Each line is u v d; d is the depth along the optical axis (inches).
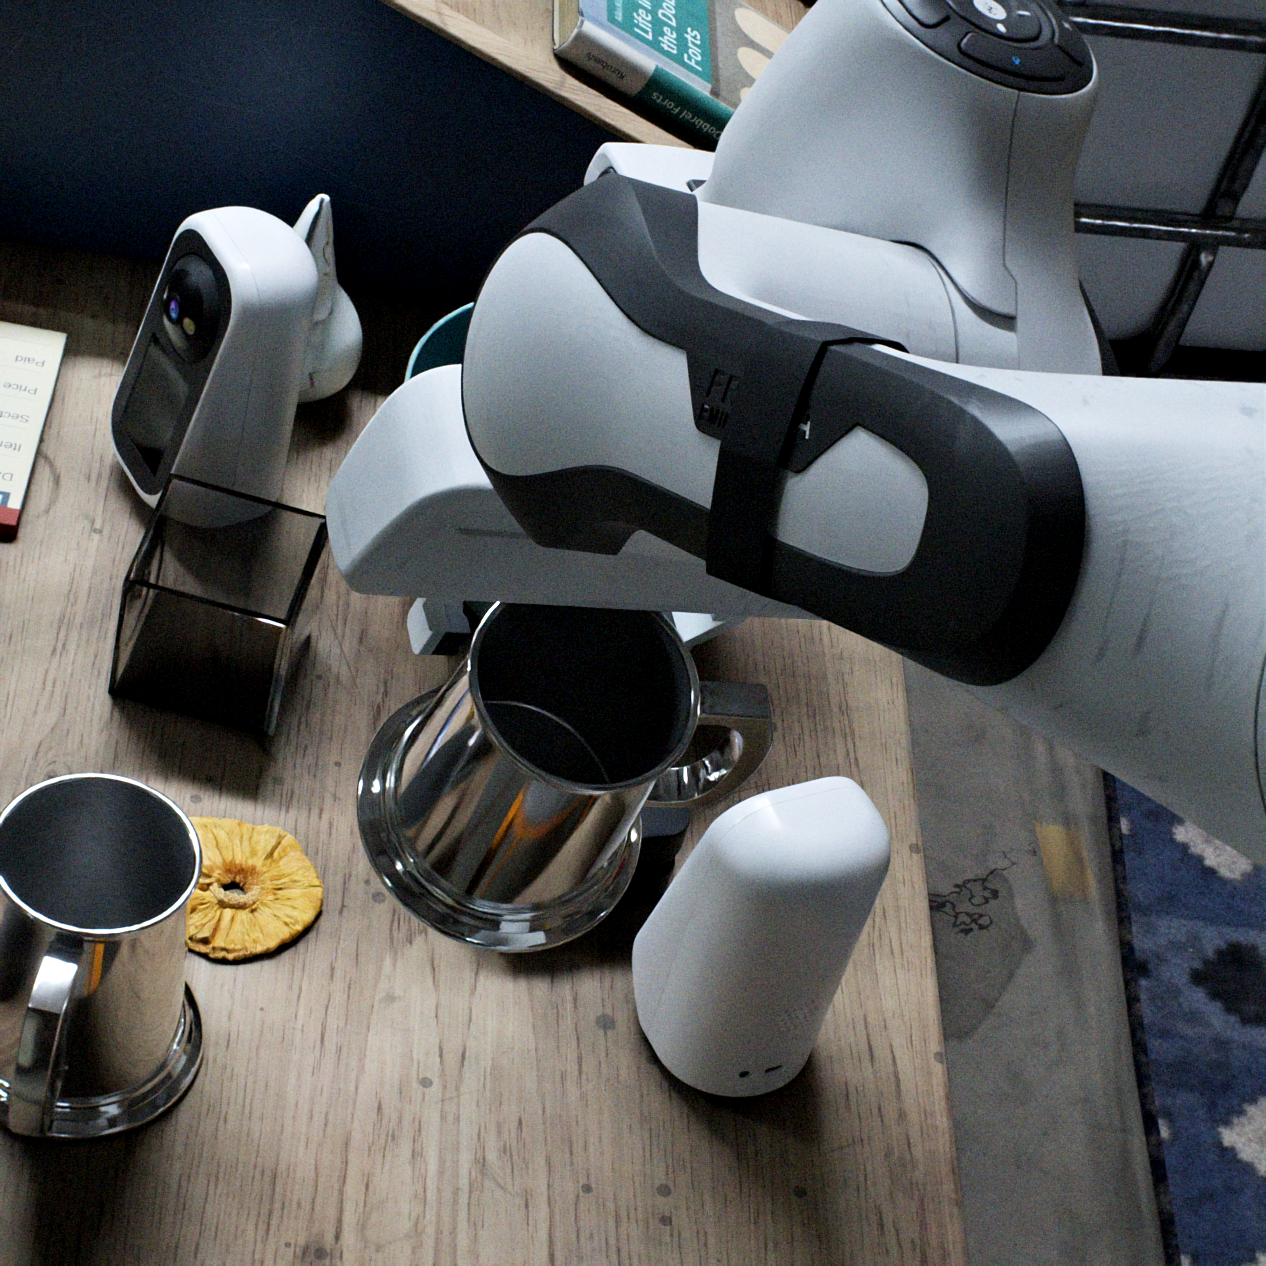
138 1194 47.72
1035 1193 92.31
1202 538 23.70
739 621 41.68
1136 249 109.97
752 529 26.97
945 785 103.89
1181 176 107.76
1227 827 24.16
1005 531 24.44
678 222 30.18
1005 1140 93.51
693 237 30.07
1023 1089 95.11
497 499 36.66
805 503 26.48
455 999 51.83
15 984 46.52
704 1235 49.52
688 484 28.08
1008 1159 93.01
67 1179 47.63
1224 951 101.03
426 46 60.15
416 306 64.83
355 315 60.89
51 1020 44.70
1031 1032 96.85
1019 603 24.40
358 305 64.43
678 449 28.20
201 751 54.56
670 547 31.07
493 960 52.62
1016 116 31.84
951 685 107.50
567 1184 49.64
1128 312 112.49
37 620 55.95
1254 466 23.74
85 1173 47.78
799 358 26.73
